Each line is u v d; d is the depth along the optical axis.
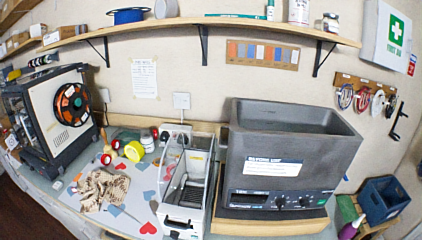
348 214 0.787
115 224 0.433
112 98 0.925
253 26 0.510
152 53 0.770
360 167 0.860
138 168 0.681
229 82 0.779
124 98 0.911
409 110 0.590
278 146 0.315
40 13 0.708
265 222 0.395
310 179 0.342
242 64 0.723
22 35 0.715
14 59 0.938
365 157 0.818
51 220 1.027
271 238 0.408
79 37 0.549
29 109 0.412
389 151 0.755
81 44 0.793
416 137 0.615
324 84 0.692
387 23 0.374
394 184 0.736
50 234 0.894
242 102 0.460
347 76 0.628
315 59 0.645
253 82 0.759
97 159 0.706
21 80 0.537
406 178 0.654
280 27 0.443
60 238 0.904
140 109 0.925
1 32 0.733
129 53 0.785
